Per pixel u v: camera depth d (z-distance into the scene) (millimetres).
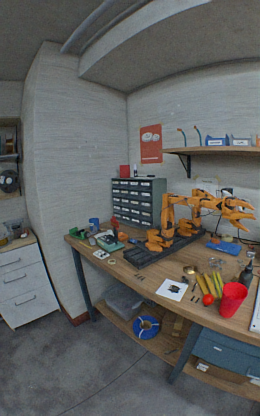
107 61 683
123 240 895
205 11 250
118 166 1251
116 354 883
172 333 869
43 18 360
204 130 833
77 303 1135
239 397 364
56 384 562
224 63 583
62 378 622
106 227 1104
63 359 784
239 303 306
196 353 429
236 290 360
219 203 451
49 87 719
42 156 812
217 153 721
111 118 1113
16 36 415
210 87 712
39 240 1115
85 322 1188
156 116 1037
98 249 797
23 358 691
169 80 876
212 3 195
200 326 400
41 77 659
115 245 772
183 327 815
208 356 390
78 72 813
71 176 977
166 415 383
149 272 599
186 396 497
